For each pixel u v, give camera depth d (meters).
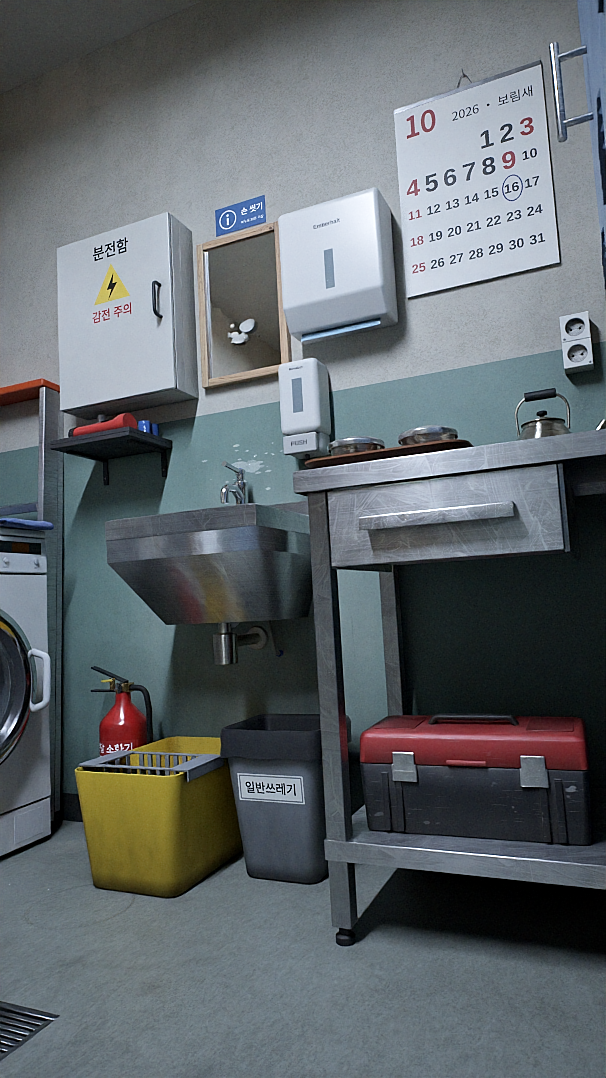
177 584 1.627
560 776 1.174
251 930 1.315
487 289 1.677
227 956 1.221
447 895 1.421
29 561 1.919
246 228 1.964
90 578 2.108
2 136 2.386
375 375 1.779
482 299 1.680
